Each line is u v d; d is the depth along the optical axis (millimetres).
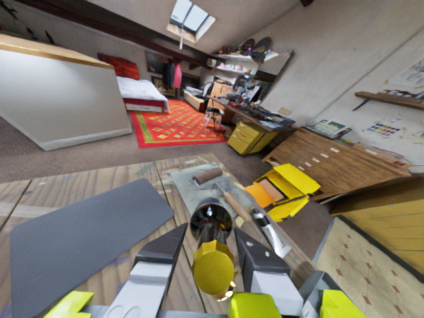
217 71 3047
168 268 70
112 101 1140
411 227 867
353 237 1089
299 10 1518
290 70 1734
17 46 629
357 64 1236
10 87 688
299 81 1673
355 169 1035
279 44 1780
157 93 2379
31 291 145
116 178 303
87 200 242
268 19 1756
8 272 154
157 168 367
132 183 300
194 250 223
